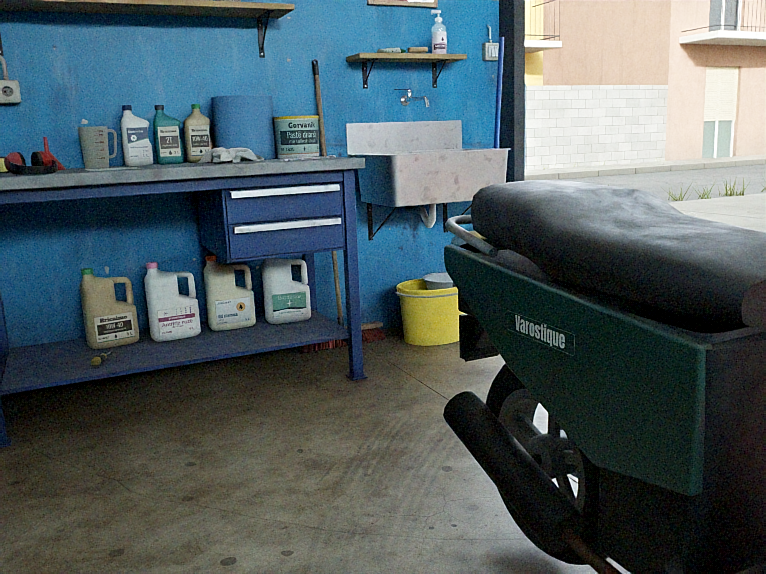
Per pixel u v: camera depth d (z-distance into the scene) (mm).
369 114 3275
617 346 1073
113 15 2750
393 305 3507
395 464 2060
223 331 2888
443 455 2106
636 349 1036
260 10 2816
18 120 2676
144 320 3007
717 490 989
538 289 1240
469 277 1452
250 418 2445
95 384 2857
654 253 1014
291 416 2449
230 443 2248
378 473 2009
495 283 1365
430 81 3376
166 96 2886
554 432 1509
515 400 1568
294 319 2987
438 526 1725
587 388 1150
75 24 2699
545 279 1270
